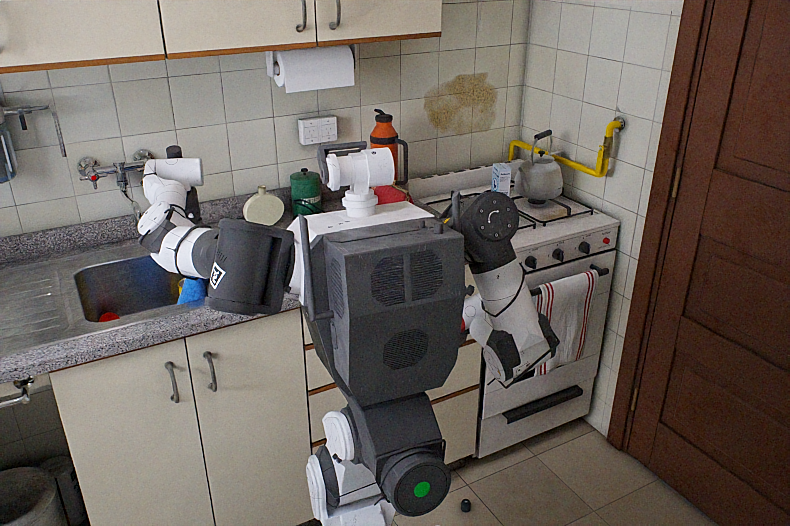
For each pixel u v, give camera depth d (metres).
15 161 1.813
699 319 2.069
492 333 1.289
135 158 1.949
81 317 1.607
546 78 2.419
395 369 1.113
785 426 1.888
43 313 1.637
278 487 1.952
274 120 2.119
